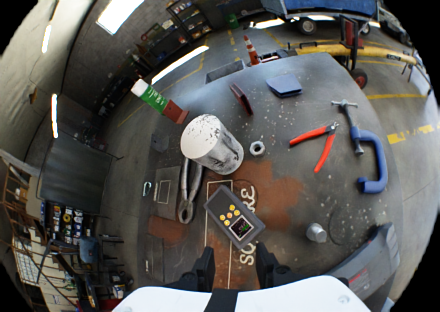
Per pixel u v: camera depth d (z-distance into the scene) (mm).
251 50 1417
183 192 344
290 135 265
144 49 4049
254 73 390
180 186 376
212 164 252
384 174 103
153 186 442
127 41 3531
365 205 126
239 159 289
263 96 339
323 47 654
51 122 4308
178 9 2555
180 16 2957
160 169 443
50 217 1737
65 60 2764
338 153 192
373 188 115
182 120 480
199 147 217
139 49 4022
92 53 3404
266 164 274
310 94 263
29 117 1962
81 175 1990
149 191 446
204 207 284
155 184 431
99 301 811
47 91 2771
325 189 190
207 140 213
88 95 5824
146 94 451
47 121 3993
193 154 225
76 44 2480
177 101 571
